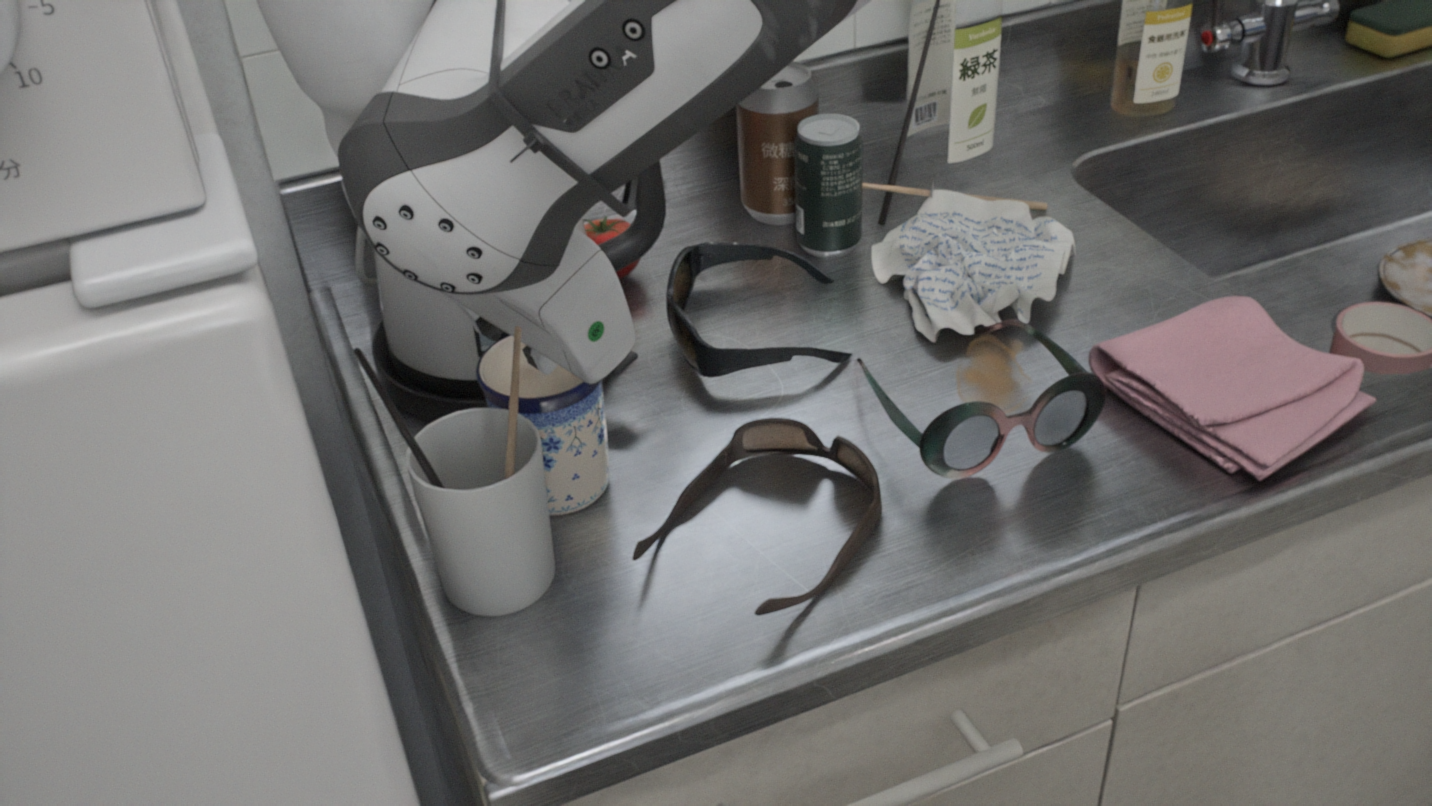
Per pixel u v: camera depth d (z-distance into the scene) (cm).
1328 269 139.9
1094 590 83.6
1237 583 93.1
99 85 45.6
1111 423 93.6
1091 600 84.1
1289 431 88.8
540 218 53.6
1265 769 109.6
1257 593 94.8
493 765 73.0
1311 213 140.5
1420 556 101.2
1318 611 99.6
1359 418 92.6
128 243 48.3
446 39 55.6
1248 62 134.4
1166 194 131.3
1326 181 139.1
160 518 51.4
